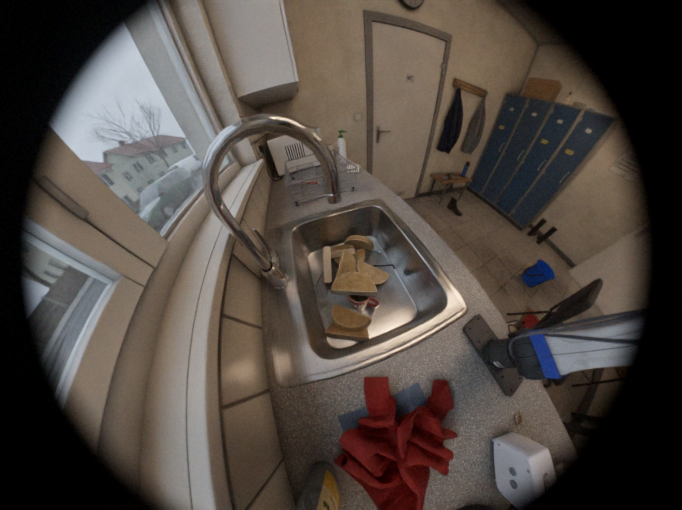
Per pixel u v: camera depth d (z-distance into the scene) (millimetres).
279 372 243
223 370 149
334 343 418
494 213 1728
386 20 402
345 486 98
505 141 1156
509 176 1324
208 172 129
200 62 213
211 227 277
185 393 83
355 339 389
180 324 136
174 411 69
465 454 96
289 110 876
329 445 151
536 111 610
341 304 499
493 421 116
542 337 88
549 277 754
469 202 1950
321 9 328
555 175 727
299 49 526
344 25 431
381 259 596
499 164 1400
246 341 234
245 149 562
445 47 531
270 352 273
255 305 321
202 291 169
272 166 1015
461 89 848
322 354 287
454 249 1411
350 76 751
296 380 232
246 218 405
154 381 84
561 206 878
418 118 1125
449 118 1090
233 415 119
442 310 286
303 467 123
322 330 432
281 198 691
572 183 661
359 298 500
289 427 174
